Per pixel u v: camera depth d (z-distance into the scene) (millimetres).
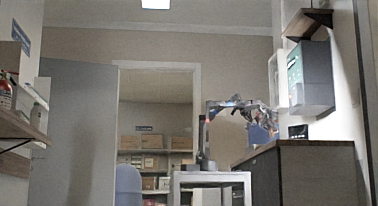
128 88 7935
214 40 4973
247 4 4432
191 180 2328
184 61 4875
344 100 2268
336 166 2112
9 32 2763
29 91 2779
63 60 4495
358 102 2097
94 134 4436
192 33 4964
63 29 4808
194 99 4807
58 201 4178
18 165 2950
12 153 2821
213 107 2663
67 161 4288
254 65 4956
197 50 4922
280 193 2053
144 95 8436
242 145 4723
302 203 2051
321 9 2416
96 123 4468
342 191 2086
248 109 2667
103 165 4398
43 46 4738
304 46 2440
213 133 4719
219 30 4982
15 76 2566
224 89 4850
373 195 1947
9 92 2319
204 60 4904
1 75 2335
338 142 2131
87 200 4271
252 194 2612
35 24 3348
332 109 2411
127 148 8333
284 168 2081
